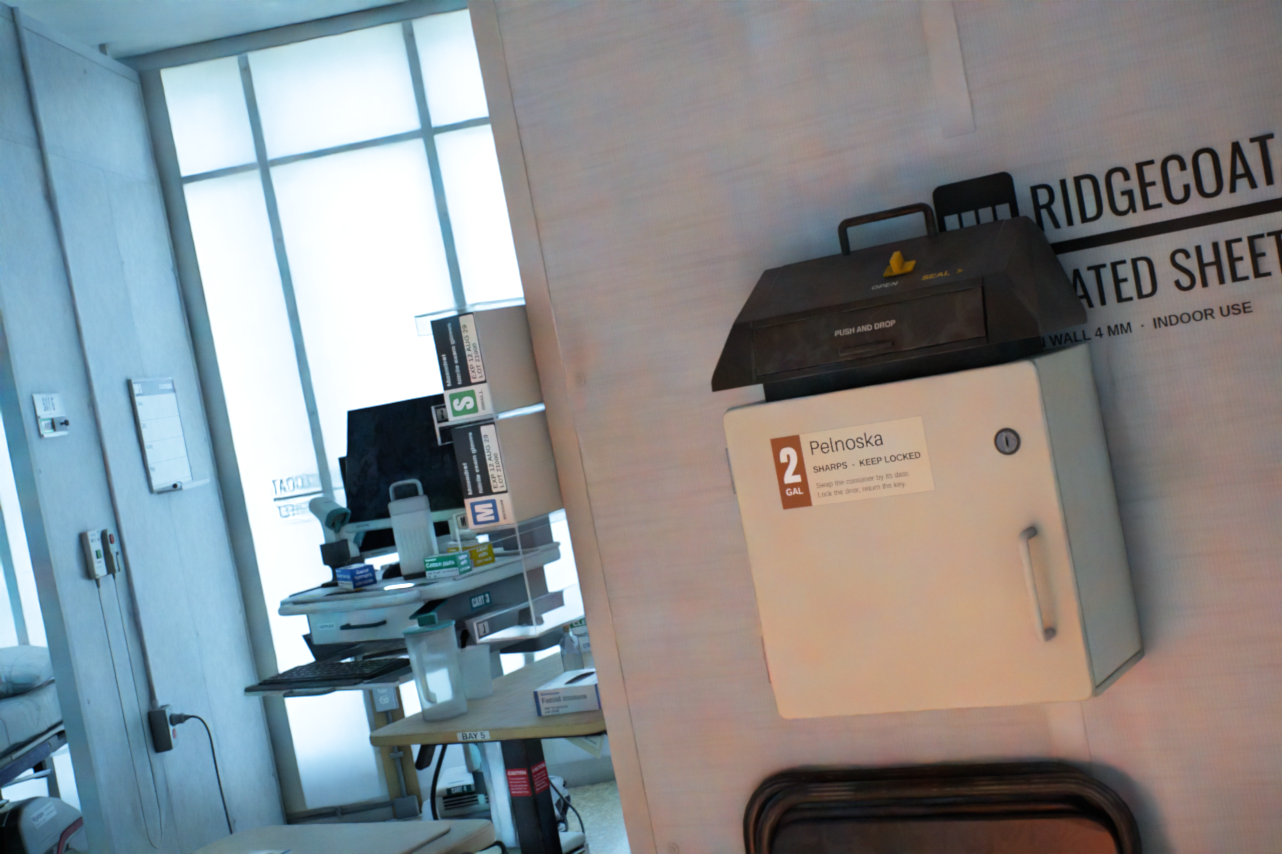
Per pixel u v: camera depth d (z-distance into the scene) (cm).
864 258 196.4
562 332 225.9
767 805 214.5
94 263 553.1
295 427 648.3
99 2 558.1
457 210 643.2
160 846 506.5
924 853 203.5
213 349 647.8
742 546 217.0
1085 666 178.0
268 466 649.3
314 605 431.3
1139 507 191.9
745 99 209.2
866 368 189.7
